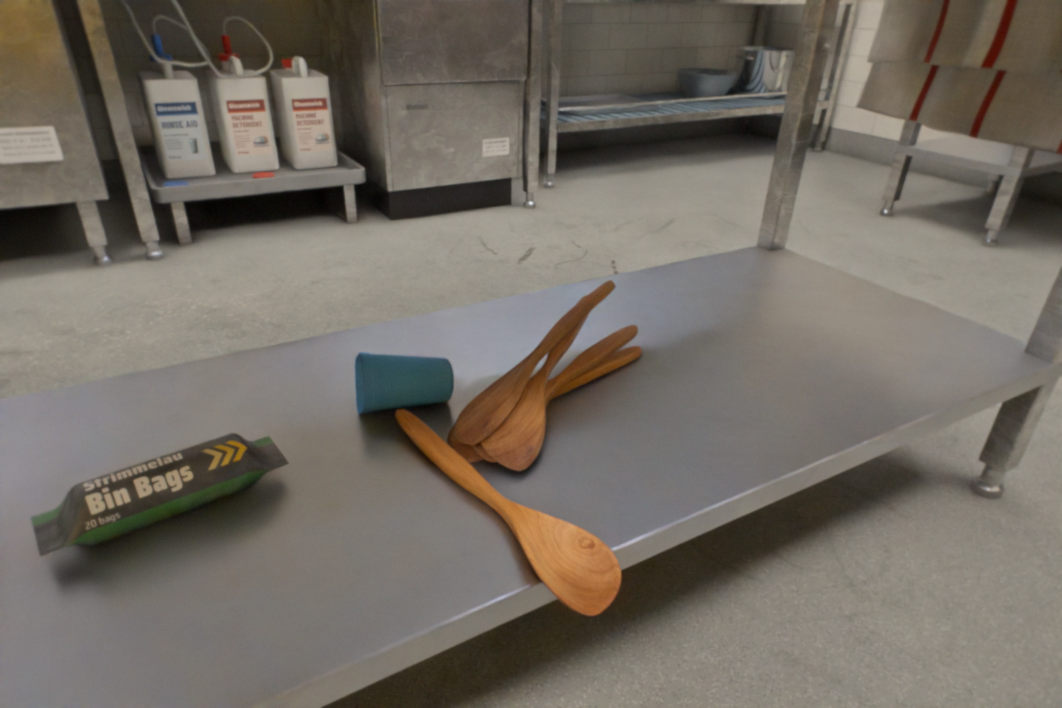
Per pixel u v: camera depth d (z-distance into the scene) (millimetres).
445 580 546
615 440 720
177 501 582
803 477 693
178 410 747
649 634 784
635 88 3080
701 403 789
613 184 2540
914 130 2127
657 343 918
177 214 1804
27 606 517
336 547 575
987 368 883
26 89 1456
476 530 596
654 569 871
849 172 2794
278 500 624
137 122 2195
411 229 2020
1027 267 1872
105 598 524
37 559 557
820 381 841
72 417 730
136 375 808
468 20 1886
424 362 742
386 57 1819
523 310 998
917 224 2193
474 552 573
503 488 646
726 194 2457
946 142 2211
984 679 750
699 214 2234
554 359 773
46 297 1530
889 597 844
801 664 757
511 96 2070
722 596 836
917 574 879
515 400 703
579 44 2850
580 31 2827
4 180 1502
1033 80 972
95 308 1489
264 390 787
